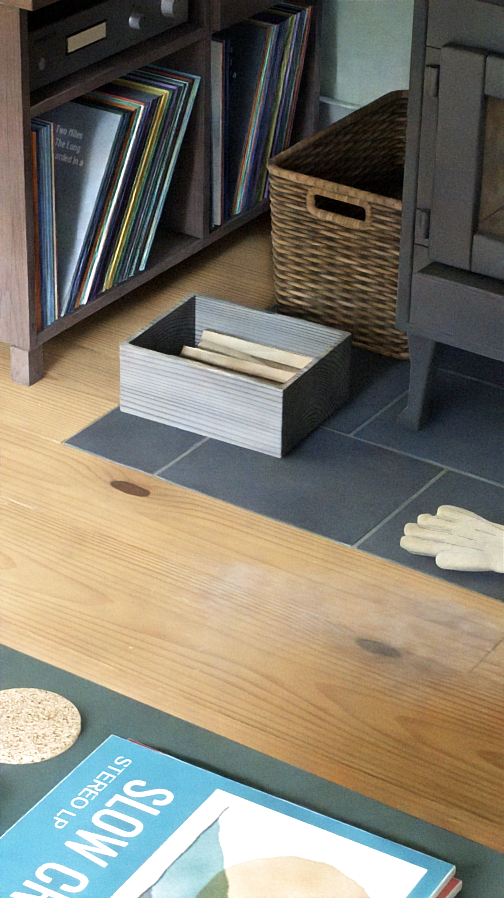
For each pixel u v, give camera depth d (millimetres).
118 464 3143
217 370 3156
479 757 2569
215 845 1717
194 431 3222
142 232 3487
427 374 3193
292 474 3125
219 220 3671
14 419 3248
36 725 1863
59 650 2739
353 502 3062
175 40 3394
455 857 1735
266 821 1743
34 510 3027
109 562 2917
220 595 2854
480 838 2442
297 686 2684
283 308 3521
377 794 2506
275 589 2868
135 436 3211
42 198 3233
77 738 1858
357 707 2649
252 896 1666
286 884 1679
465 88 2912
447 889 1690
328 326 3486
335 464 3152
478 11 2882
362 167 3664
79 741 1855
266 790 1803
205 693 2668
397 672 2714
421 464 3157
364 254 3374
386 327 3421
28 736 1849
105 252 3416
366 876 1689
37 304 3302
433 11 2920
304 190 3383
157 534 2979
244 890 1672
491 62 2874
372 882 1683
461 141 2949
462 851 1742
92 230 3367
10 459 3146
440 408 3304
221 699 2658
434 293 3103
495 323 3047
